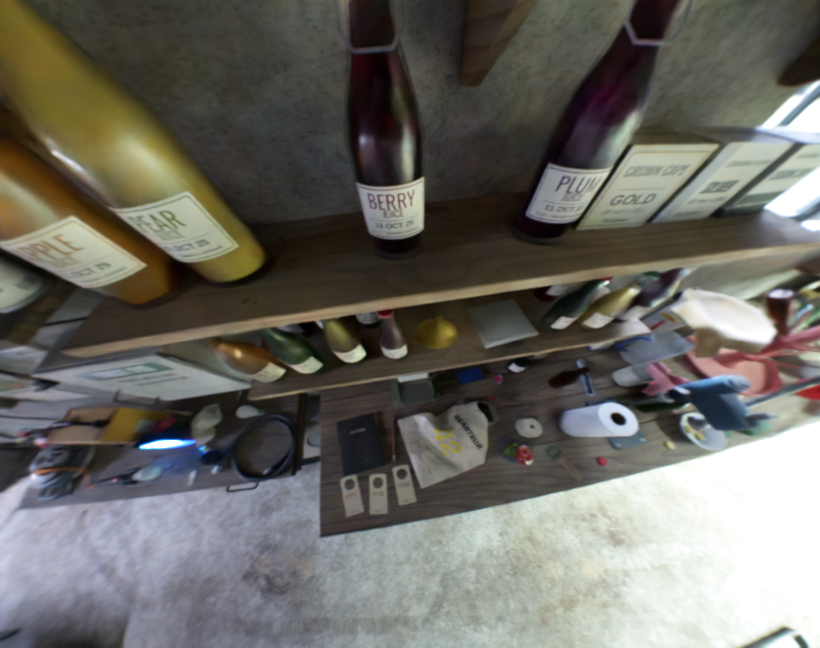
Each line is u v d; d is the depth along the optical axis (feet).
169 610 3.463
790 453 4.305
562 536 3.873
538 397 2.859
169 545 4.024
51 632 3.226
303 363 1.429
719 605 3.147
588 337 1.764
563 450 2.485
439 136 0.929
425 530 4.050
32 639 3.157
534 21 0.651
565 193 0.704
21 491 4.600
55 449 2.447
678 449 2.403
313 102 0.765
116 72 0.596
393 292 0.789
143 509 4.389
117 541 4.060
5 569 3.735
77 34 0.507
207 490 4.577
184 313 0.788
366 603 3.494
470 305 2.029
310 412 4.139
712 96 0.893
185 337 0.772
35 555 3.892
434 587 3.578
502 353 1.722
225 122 0.768
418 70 0.731
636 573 3.494
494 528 4.010
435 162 1.024
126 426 2.365
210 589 3.637
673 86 0.851
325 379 1.671
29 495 2.404
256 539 4.063
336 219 1.130
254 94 0.717
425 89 0.782
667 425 2.559
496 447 2.547
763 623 2.954
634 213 0.892
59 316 1.459
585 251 0.873
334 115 0.810
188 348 1.659
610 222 0.929
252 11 0.552
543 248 0.897
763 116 0.985
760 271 2.679
